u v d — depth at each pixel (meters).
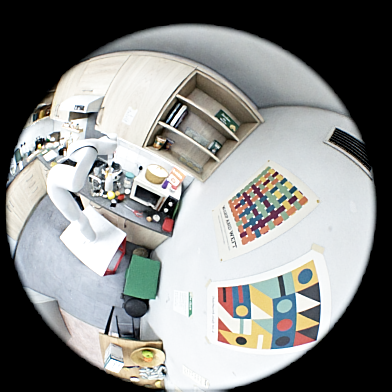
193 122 0.650
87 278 0.548
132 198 0.840
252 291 0.171
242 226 0.324
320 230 0.082
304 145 0.138
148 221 0.837
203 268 0.389
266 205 0.265
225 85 0.230
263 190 0.294
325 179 0.077
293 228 0.159
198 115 0.584
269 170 0.290
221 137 0.740
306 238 0.115
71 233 0.328
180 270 0.530
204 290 0.311
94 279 0.618
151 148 0.620
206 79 0.227
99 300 0.467
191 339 0.154
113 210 0.665
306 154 0.136
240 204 0.375
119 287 0.794
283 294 0.095
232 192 0.449
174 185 0.863
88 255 0.365
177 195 0.904
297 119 0.132
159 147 0.648
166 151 0.749
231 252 0.313
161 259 0.899
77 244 0.335
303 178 0.154
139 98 0.286
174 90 0.281
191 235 0.615
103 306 0.443
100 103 0.195
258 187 0.320
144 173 0.802
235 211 0.385
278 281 0.129
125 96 0.242
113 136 0.350
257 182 0.332
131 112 0.353
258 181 0.329
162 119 0.484
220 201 0.511
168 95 0.305
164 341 0.199
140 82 0.186
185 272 0.480
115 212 0.671
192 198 0.885
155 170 0.755
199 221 0.609
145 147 0.582
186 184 1.174
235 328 0.114
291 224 0.167
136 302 0.549
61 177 0.101
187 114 0.564
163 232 0.868
